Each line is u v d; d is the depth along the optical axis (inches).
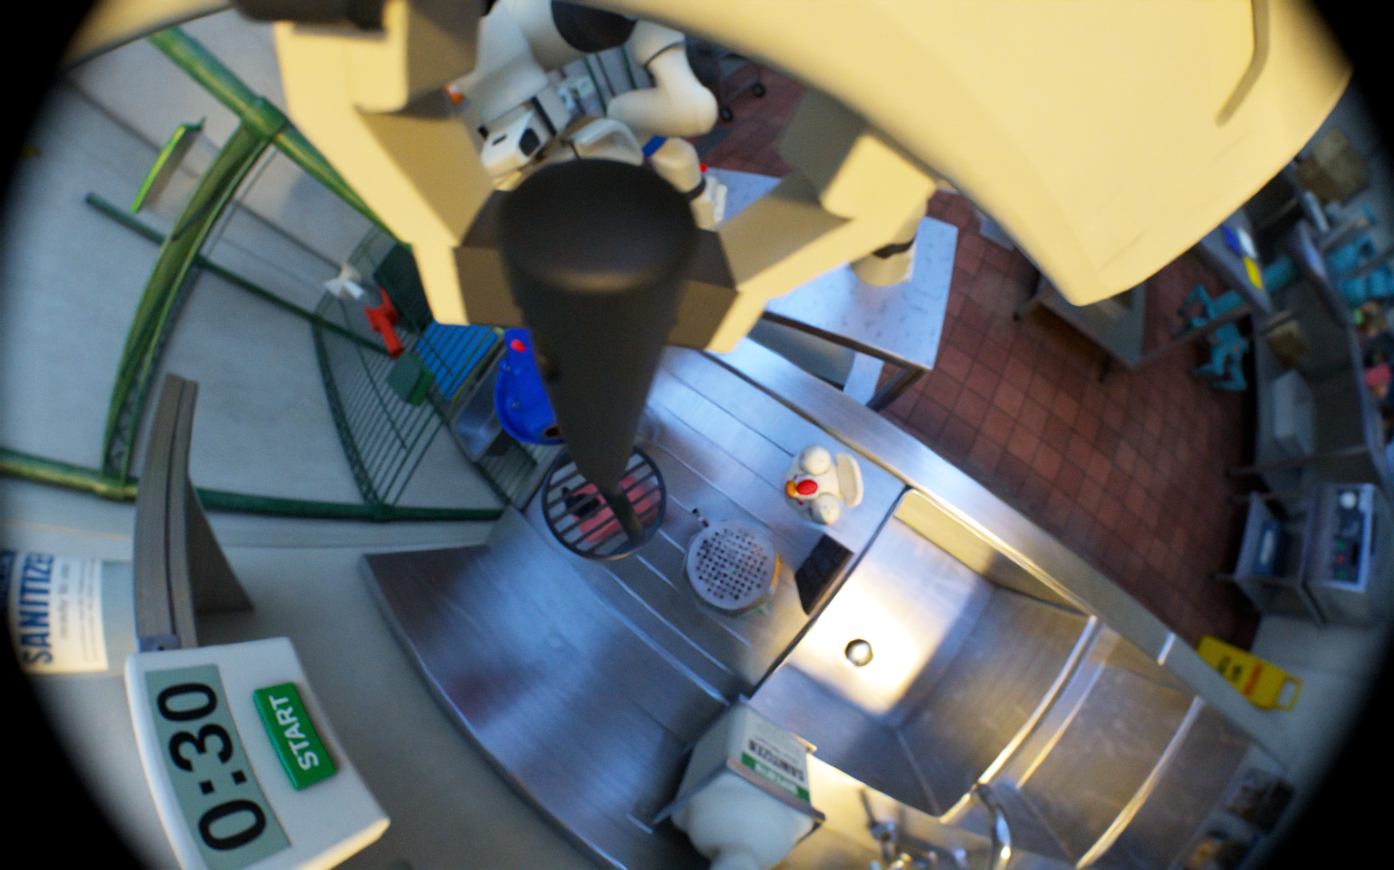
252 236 26.13
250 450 11.60
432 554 18.04
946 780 13.74
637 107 21.81
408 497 21.92
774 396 22.27
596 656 19.30
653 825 9.74
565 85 59.86
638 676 18.47
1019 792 15.60
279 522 10.74
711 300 2.01
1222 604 23.15
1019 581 18.59
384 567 14.10
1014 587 20.79
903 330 27.53
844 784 13.84
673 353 25.01
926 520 22.39
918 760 17.31
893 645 25.17
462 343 38.38
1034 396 48.34
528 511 23.75
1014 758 11.55
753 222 2.06
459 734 9.81
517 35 7.88
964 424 50.20
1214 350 32.00
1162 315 43.78
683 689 17.78
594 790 10.42
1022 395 48.95
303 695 2.30
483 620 16.53
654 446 23.28
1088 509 40.52
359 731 6.69
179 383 3.82
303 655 7.26
